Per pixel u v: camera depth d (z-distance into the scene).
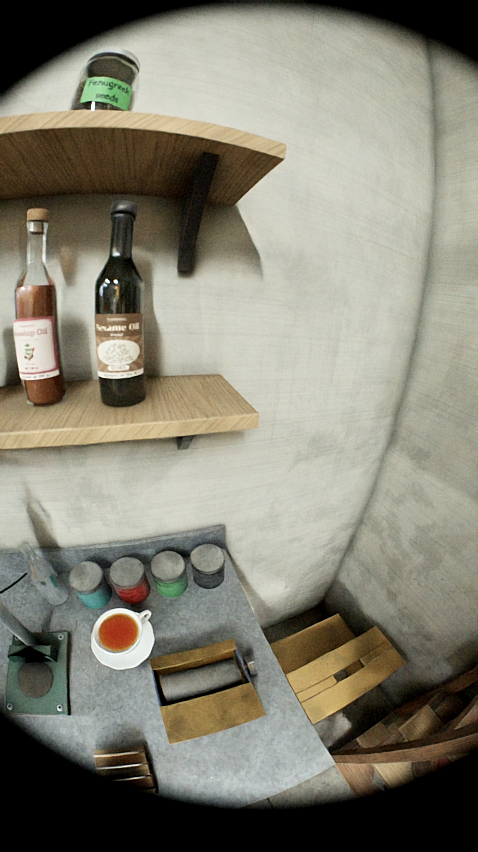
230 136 0.195
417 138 0.457
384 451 0.853
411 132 0.443
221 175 0.275
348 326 0.595
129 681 0.312
